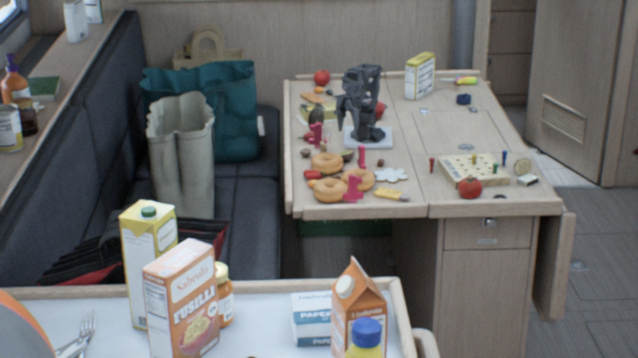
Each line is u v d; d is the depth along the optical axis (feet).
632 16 12.395
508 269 8.303
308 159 8.816
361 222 12.178
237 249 8.928
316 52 12.492
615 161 13.329
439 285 8.349
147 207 4.882
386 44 12.480
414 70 10.125
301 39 12.405
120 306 5.391
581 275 11.278
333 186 8.039
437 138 9.258
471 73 11.010
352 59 12.554
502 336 8.620
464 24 12.013
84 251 5.895
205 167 9.011
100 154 9.197
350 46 12.473
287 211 7.928
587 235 12.215
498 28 16.069
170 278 4.521
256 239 9.114
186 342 4.762
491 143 9.125
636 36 12.564
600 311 10.544
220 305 5.080
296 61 12.537
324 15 12.274
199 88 11.019
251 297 5.467
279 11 12.227
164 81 10.943
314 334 4.955
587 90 13.408
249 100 10.539
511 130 9.436
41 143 7.891
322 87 10.733
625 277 11.224
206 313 4.863
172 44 12.368
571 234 7.942
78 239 8.068
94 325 5.191
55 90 9.036
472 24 12.056
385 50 12.516
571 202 13.120
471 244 8.175
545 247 8.397
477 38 12.447
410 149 9.006
